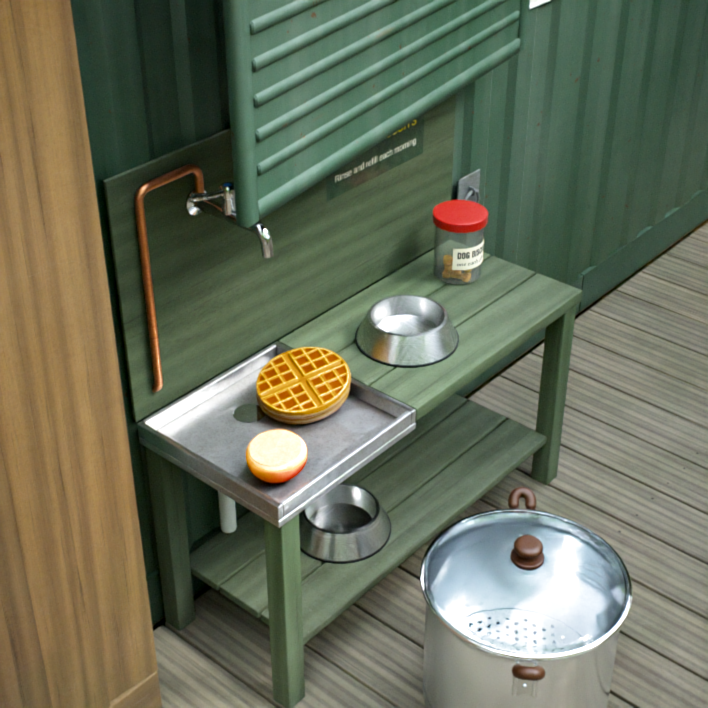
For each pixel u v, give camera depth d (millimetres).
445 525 2489
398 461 2643
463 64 2333
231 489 2040
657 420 3000
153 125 1966
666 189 3581
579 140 3069
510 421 2764
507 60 2696
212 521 2480
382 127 2127
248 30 1719
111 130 1892
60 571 1847
